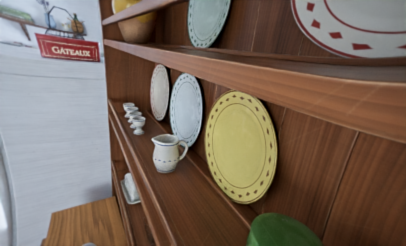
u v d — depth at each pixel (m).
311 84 0.105
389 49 0.245
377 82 0.085
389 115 0.082
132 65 1.026
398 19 0.250
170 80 0.909
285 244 0.256
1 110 1.018
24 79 1.007
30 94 1.032
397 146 0.271
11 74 0.992
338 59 0.264
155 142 0.575
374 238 0.304
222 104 0.545
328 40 0.289
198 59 0.203
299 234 0.273
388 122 0.083
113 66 0.992
